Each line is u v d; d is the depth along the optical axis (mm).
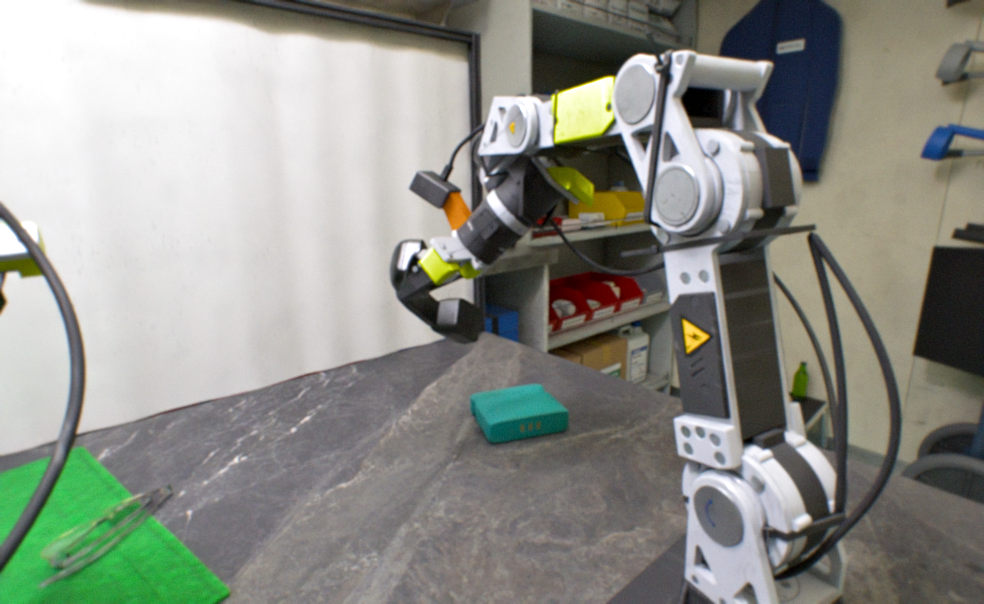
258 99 828
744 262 330
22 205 672
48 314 708
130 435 747
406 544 524
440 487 618
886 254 1825
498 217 526
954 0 1530
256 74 820
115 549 516
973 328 1488
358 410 818
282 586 473
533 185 511
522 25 1575
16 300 682
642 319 2582
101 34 692
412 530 545
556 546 520
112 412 772
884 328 1866
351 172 953
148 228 765
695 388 336
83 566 495
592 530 542
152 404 808
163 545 521
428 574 485
